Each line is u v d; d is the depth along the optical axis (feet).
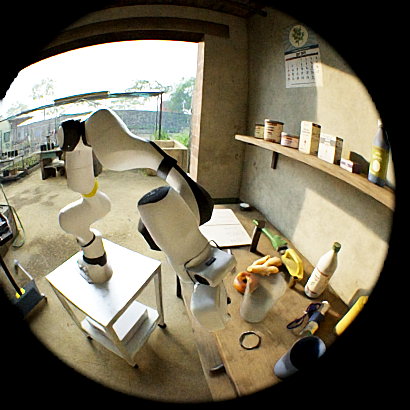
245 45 3.611
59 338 2.759
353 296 1.386
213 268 0.994
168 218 1.035
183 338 3.667
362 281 1.310
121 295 2.348
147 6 2.730
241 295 1.956
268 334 1.390
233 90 4.087
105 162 1.429
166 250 1.095
